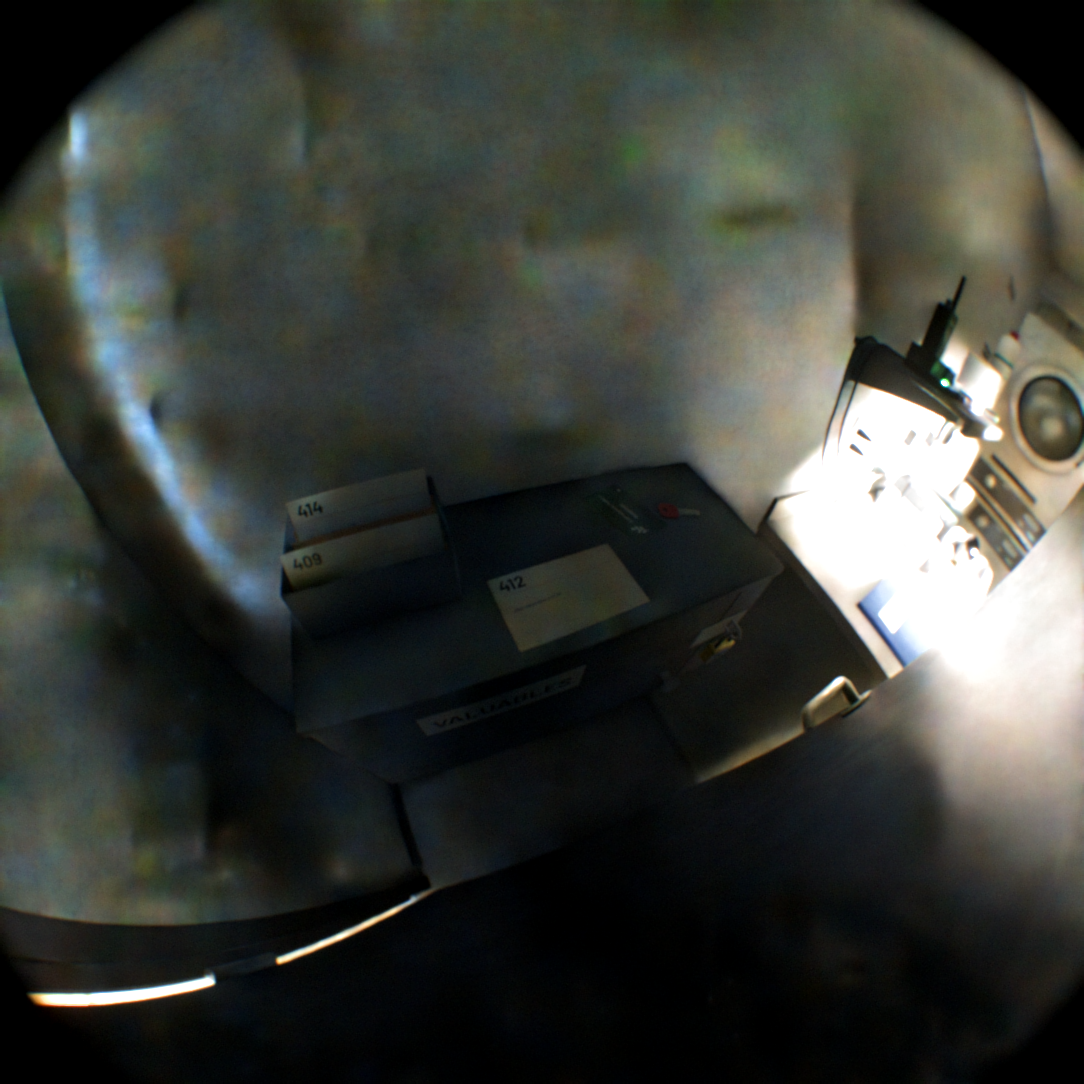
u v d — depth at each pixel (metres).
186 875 0.162
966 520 1.212
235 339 0.183
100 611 0.179
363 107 0.097
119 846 0.105
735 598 0.395
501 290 0.252
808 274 0.315
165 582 0.281
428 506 0.332
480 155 0.158
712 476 0.557
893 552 0.737
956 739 0.115
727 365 0.396
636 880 0.276
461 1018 0.092
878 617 0.573
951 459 0.882
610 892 0.271
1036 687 0.073
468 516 0.389
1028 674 0.086
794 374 0.447
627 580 0.353
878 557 0.713
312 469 0.297
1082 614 0.060
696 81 0.120
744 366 0.406
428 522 0.277
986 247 0.276
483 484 0.400
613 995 0.090
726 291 0.314
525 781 1.197
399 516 0.311
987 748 0.081
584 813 1.140
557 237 0.230
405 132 0.125
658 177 0.201
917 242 0.280
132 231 0.070
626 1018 0.070
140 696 0.211
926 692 0.227
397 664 0.277
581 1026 0.072
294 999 0.101
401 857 0.831
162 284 0.116
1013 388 0.734
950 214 0.221
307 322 0.205
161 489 0.221
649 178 0.201
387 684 0.266
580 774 1.230
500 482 0.407
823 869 0.111
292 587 0.254
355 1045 0.060
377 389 0.273
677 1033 0.052
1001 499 0.984
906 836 0.084
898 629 0.558
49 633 0.108
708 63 0.101
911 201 0.215
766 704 0.841
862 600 0.597
